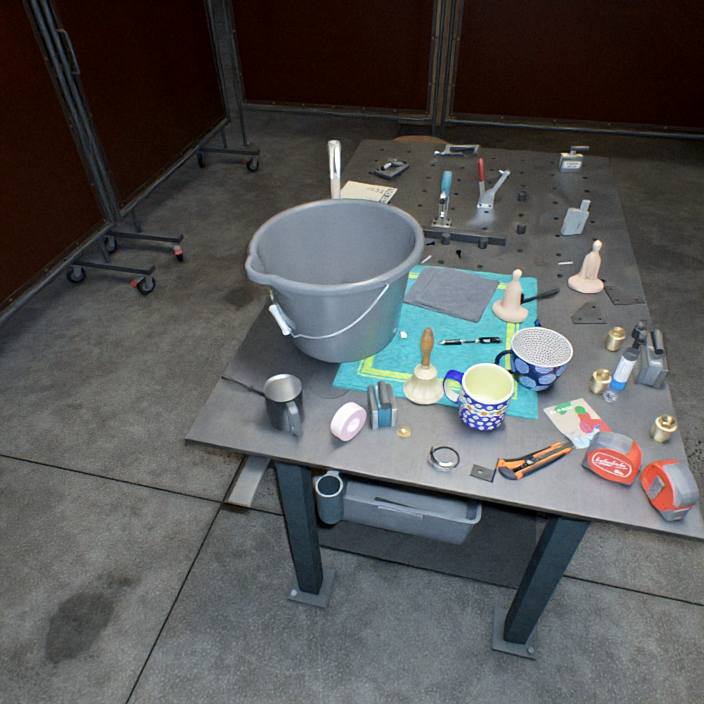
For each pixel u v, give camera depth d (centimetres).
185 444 207.8
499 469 93.3
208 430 102.1
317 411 105.1
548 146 414.1
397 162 187.8
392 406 99.0
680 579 165.5
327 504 94.1
